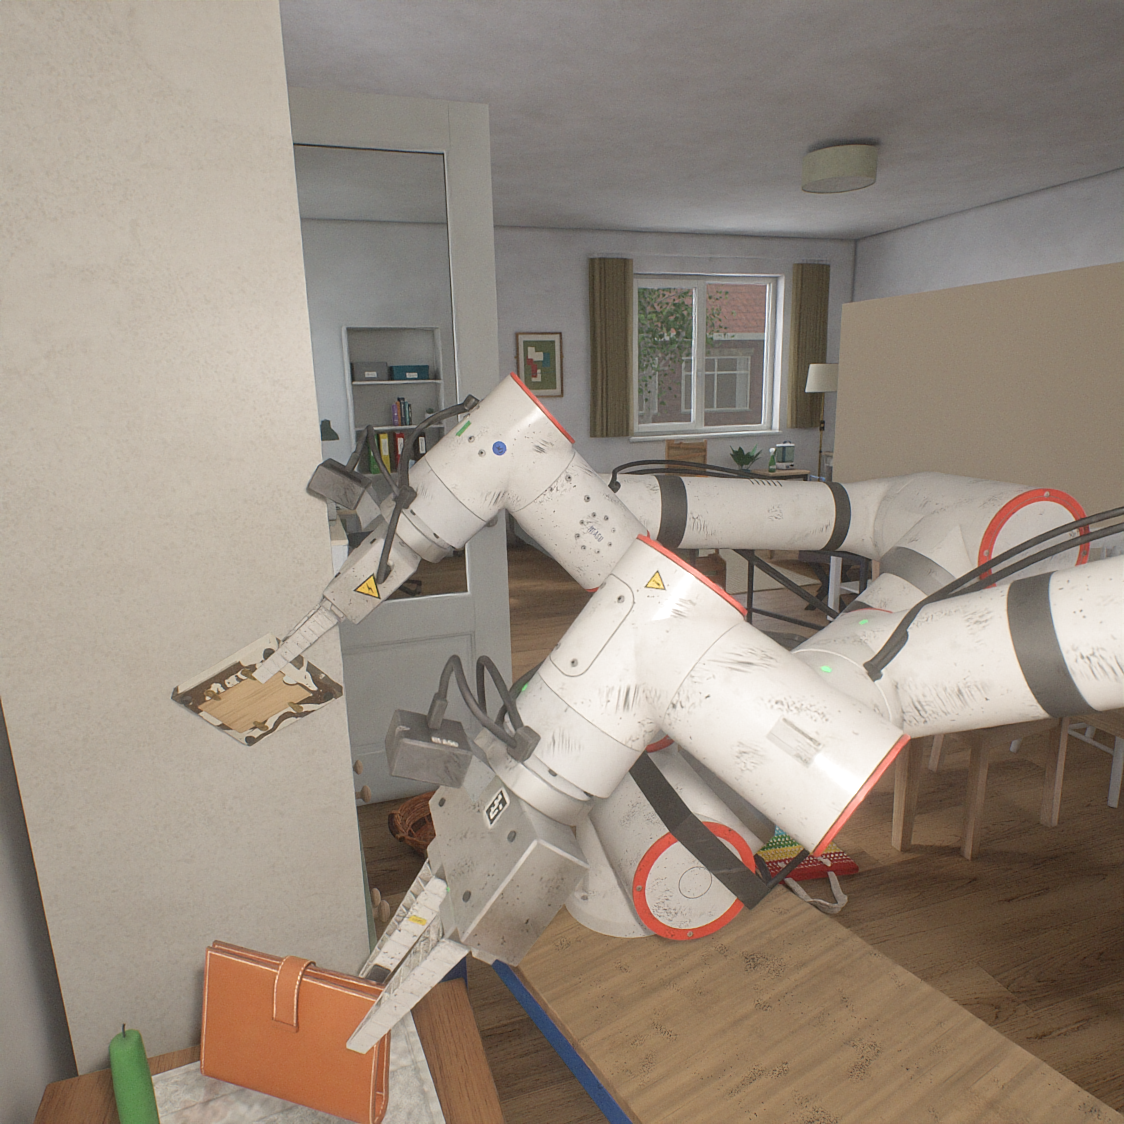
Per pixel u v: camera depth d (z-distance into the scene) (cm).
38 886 82.0
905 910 214.0
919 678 43.6
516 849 40.9
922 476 81.2
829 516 82.6
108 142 65.4
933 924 208.3
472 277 246.2
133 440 70.7
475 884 42.2
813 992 76.5
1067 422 312.7
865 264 756.2
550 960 81.7
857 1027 72.3
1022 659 40.1
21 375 66.9
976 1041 70.4
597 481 67.0
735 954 81.8
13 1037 72.4
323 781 83.3
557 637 452.7
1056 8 289.3
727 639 41.7
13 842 76.8
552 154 456.7
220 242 69.5
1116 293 289.8
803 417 774.3
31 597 70.8
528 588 563.7
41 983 80.1
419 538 64.8
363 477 67.6
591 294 686.7
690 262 716.3
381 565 57.1
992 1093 65.3
